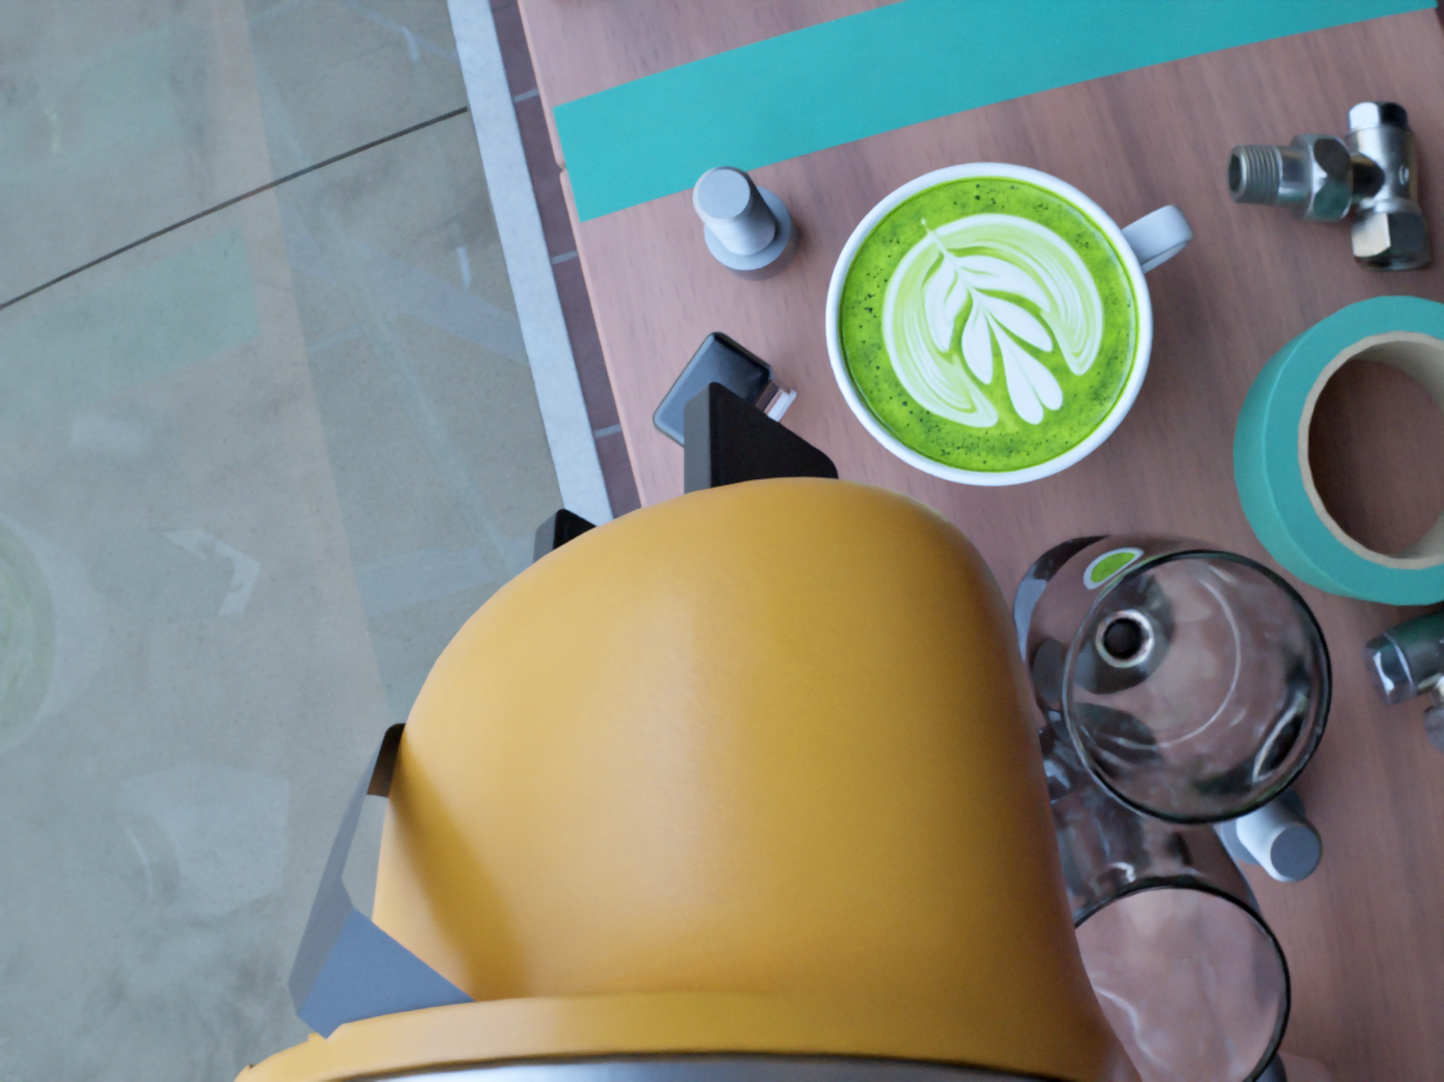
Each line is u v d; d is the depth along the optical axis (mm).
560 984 86
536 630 112
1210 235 436
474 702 113
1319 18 425
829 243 459
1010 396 394
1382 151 400
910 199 396
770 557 106
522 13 477
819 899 86
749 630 102
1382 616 429
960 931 86
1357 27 423
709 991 76
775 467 142
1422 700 427
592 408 1435
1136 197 440
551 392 1438
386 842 121
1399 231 397
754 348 465
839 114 457
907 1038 77
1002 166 387
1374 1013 432
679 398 405
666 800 94
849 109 456
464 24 1447
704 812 92
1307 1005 436
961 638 105
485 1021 76
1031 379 393
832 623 102
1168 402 440
